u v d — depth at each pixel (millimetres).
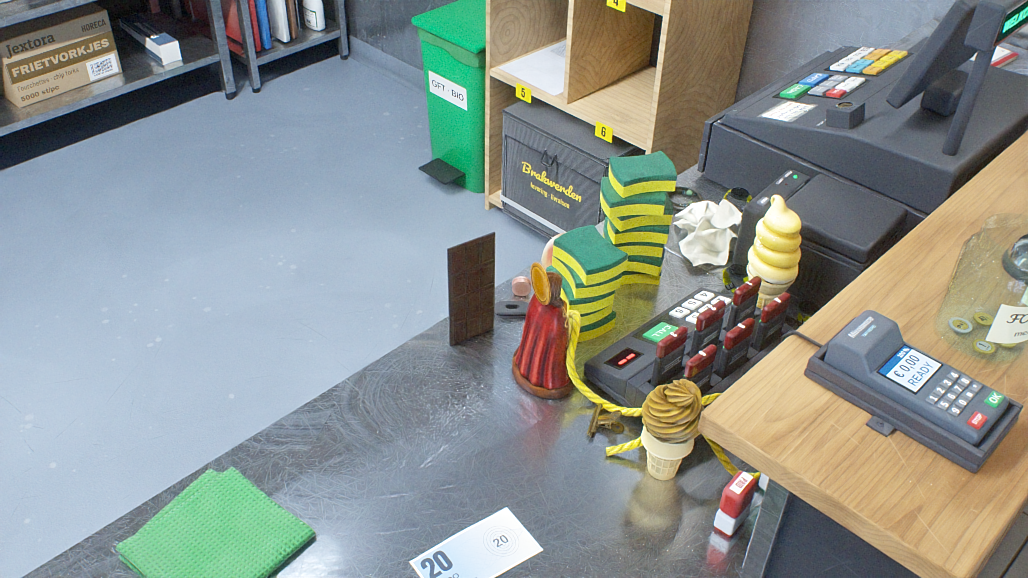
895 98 1451
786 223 1292
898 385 954
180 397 2520
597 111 2705
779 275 1322
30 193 3236
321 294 2861
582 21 2602
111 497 2263
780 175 1579
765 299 1367
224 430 2434
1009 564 2179
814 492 906
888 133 1461
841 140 1475
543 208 2949
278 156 3457
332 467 1172
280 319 2769
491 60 2880
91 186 3277
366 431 1219
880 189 1465
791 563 1024
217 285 2882
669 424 1082
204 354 2648
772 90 1675
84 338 2687
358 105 3764
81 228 3089
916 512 879
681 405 1077
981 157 1421
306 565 1063
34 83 3277
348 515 1117
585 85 2751
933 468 920
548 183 2878
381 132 3607
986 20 1244
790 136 1538
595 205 2776
